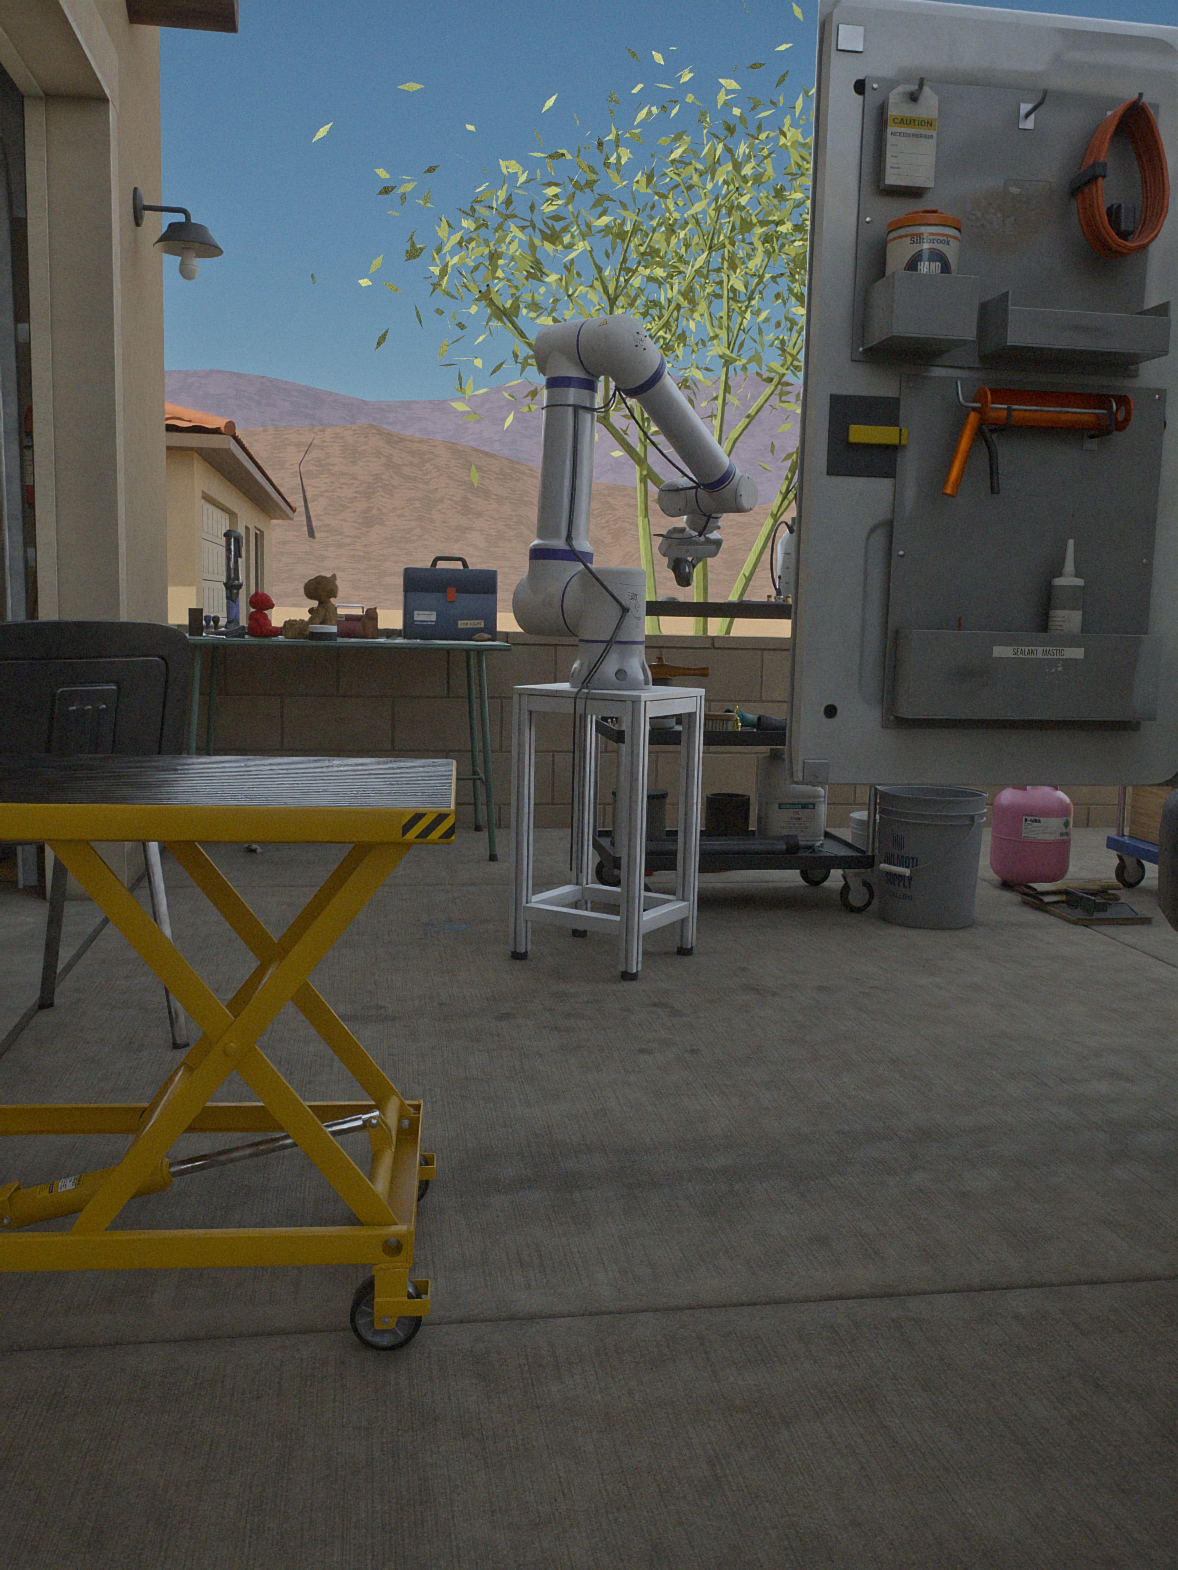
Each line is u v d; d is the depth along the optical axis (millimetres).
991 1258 1822
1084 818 5615
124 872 3820
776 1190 2019
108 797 1467
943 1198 2006
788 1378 1525
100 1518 1265
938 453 2089
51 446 3629
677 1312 1662
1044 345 1992
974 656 2077
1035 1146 2212
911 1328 1638
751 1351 1579
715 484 3509
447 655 5101
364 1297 1547
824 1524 1283
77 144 3551
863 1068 2569
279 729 5032
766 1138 2216
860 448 2070
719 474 3488
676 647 5240
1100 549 2153
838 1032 2785
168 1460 1353
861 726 2133
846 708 2125
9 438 3723
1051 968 3336
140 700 2354
